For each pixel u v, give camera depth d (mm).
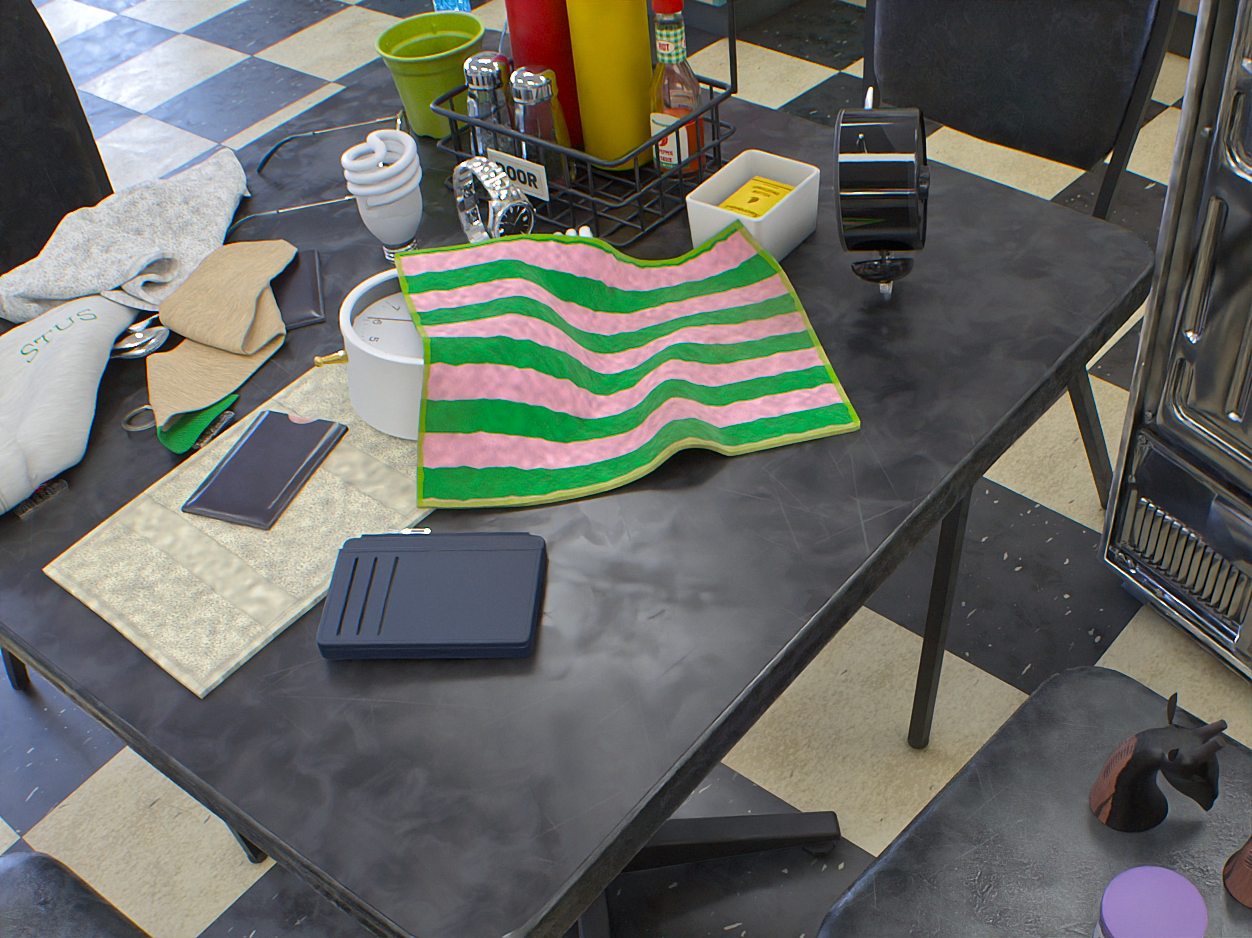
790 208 960
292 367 922
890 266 900
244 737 727
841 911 994
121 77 2813
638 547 811
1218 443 1516
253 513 820
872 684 1717
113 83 2797
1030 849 1021
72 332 881
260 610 778
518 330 838
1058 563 1842
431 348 805
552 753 721
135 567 801
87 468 864
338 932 1505
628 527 821
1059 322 945
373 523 819
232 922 1511
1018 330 939
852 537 815
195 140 2599
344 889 672
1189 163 1340
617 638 768
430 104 1004
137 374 924
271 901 1528
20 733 1673
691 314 941
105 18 3037
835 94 2636
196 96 2725
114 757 1649
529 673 753
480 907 666
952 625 1775
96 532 820
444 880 675
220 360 926
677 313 943
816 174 970
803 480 845
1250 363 1417
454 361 809
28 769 1638
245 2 3032
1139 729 1087
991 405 889
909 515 828
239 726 732
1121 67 1368
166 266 981
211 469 852
